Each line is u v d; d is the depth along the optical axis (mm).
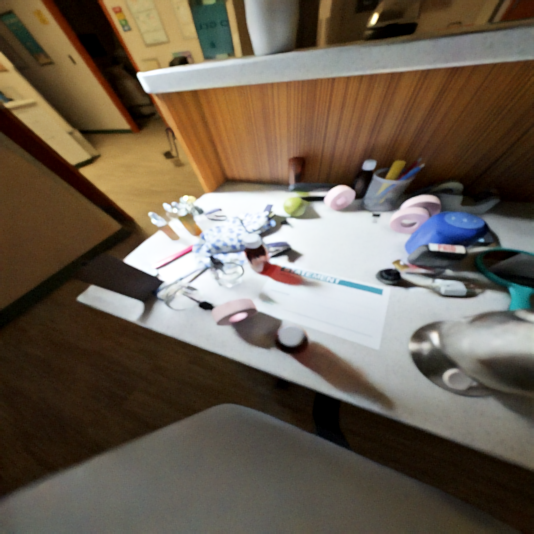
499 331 166
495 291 308
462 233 273
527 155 371
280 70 284
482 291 310
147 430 773
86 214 1360
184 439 142
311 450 214
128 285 341
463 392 226
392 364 255
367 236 419
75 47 3029
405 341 272
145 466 100
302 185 487
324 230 446
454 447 661
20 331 1139
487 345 170
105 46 4911
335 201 460
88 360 984
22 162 1028
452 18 2195
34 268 1212
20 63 3552
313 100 394
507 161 388
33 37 3084
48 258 1256
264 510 97
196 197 2019
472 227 271
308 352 274
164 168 2657
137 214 1905
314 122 429
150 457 109
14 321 1191
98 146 3780
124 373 926
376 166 475
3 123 1067
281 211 513
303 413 761
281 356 274
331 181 550
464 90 321
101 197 1547
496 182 428
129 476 90
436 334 263
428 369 244
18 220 1085
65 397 881
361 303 315
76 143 2824
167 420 788
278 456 167
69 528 62
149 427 779
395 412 223
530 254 338
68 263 1362
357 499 142
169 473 100
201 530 74
